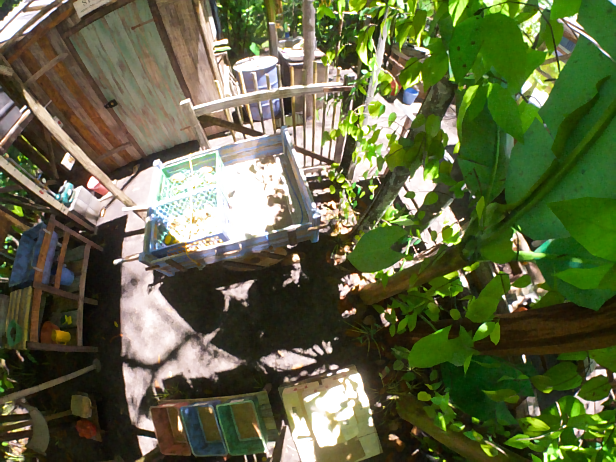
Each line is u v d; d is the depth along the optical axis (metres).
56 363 1.277
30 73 0.815
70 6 0.591
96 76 1.331
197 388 1.355
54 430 0.723
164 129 2.312
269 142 1.461
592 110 0.125
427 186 2.197
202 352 1.496
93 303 1.585
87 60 1.134
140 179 2.400
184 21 1.278
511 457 0.316
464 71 0.233
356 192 2.162
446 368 0.924
